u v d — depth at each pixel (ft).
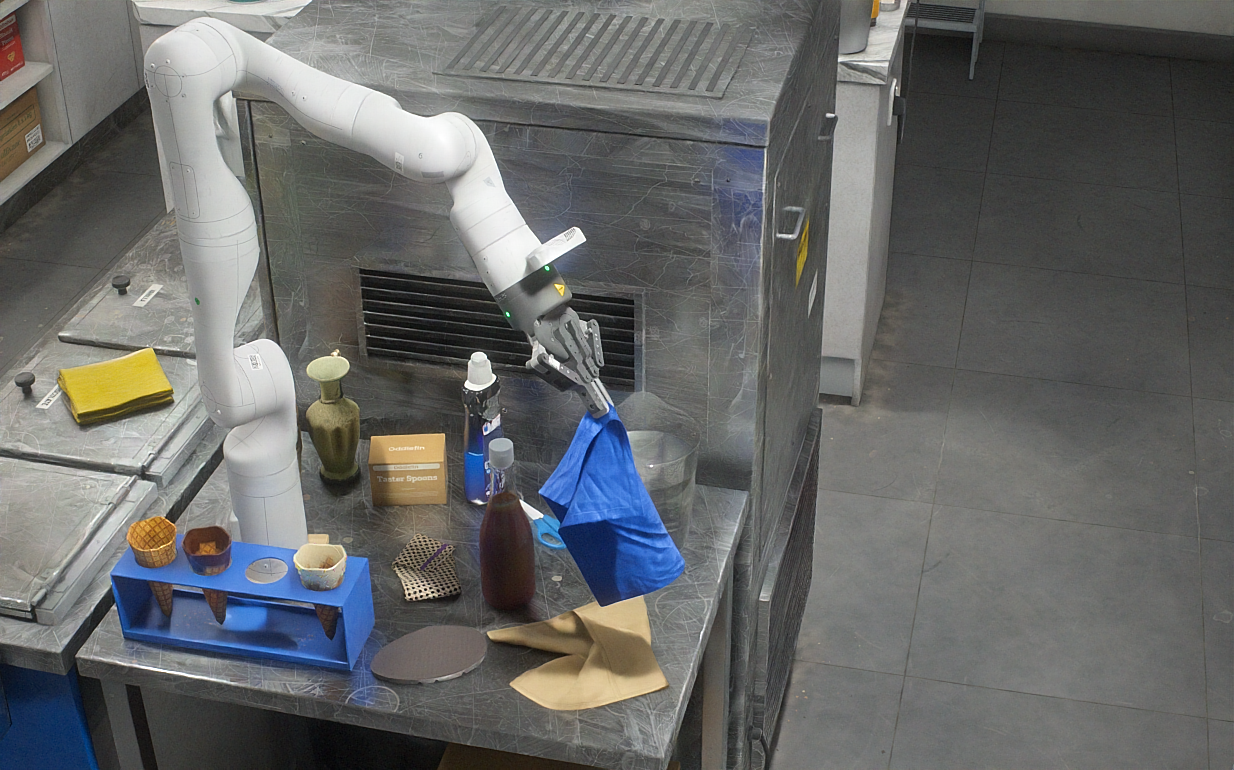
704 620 7.414
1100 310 15.501
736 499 8.151
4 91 16.545
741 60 7.904
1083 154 18.300
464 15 8.413
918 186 17.639
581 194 7.727
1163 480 13.282
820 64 8.864
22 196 17.155
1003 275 16.052
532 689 7.047
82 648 7.260
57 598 7.408
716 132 7.416
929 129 18.833
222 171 6.559
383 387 8.543
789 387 9.188
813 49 8.576
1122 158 18.220
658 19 8.309
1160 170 17.975
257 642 7.278
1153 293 15.762
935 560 12.473
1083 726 11.003
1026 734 10.951
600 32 8.166
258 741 9.482
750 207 7.575
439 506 8.114
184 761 8.576
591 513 6.418
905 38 21.128
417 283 8.119
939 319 15.373
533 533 7.937
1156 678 11.376
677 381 8.123
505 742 6.876
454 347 8.249
